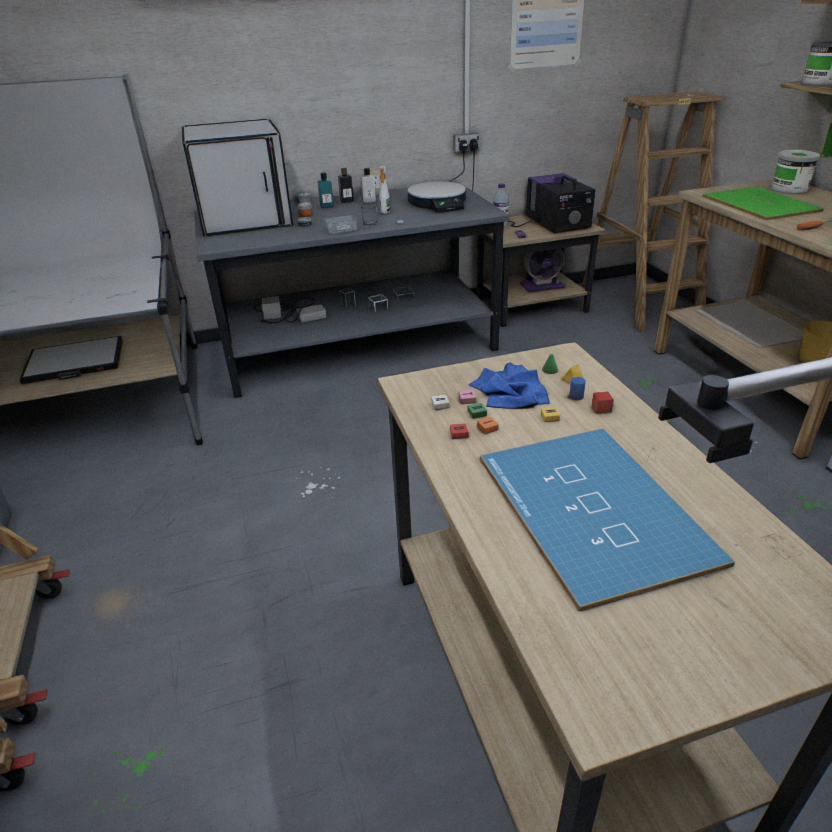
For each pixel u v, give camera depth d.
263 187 3.005
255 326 3.406
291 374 3.450
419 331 3.834
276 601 2.164
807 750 1.249
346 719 1.806
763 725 1.754
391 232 3.033
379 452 2.843
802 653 1.028
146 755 1.737
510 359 1.865
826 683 0.984
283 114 3.291
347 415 3.099
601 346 3.605
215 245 2.925
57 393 2.725
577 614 1.105
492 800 1.614
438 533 2.099
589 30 3.530
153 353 3.003
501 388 1.683
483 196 3.851
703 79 3.624
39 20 2.806
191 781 1.676
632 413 1.613
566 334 3.741
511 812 1.387
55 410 3.221
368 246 3.066
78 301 2.614
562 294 3.877
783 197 2.885
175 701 1.868
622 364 3.428
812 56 2.769
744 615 1.092
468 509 1.336
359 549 2.354
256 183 2.986
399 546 2.120
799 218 2.669
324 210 3.338
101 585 2.248
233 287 3.685
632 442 1.512
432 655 1.970
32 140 2.949
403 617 2.093
